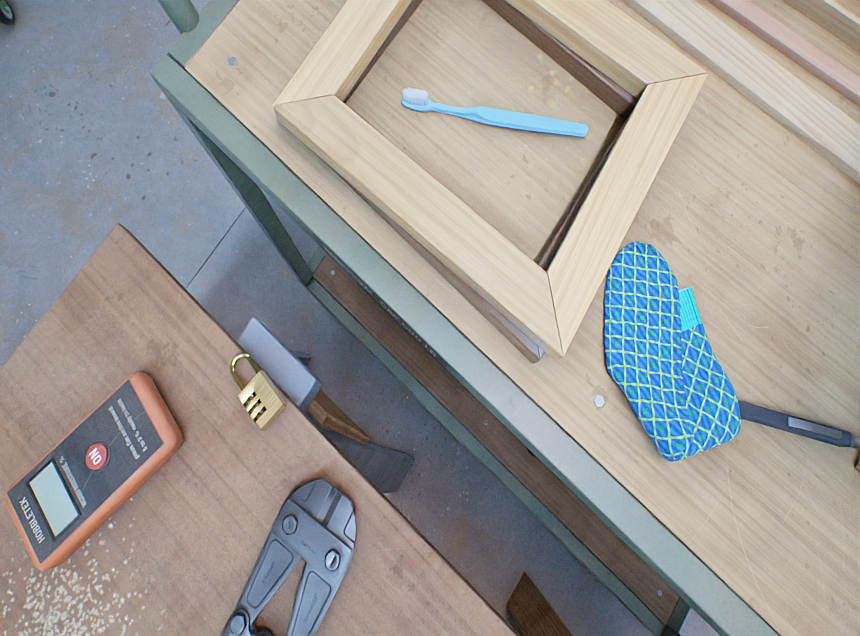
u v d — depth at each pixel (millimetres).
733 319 376
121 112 1300
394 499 1097
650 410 344
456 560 1071
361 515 394
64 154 1275
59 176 1262
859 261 386
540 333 336
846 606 335
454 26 431
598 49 385
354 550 389
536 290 342
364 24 388
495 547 1076
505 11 424
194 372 418
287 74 422
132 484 375
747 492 350
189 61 426
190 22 427
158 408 387
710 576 340
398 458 907
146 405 384
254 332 444
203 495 398
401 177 360
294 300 1192
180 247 1221
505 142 408
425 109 410
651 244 389
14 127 1291
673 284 375
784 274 384
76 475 372
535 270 345
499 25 432
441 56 425
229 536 391
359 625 378
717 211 395
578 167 403
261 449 405
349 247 390
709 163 403
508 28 431
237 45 428
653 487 351
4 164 1269
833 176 400
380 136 367
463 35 430
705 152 406
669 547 344
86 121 1294
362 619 378
